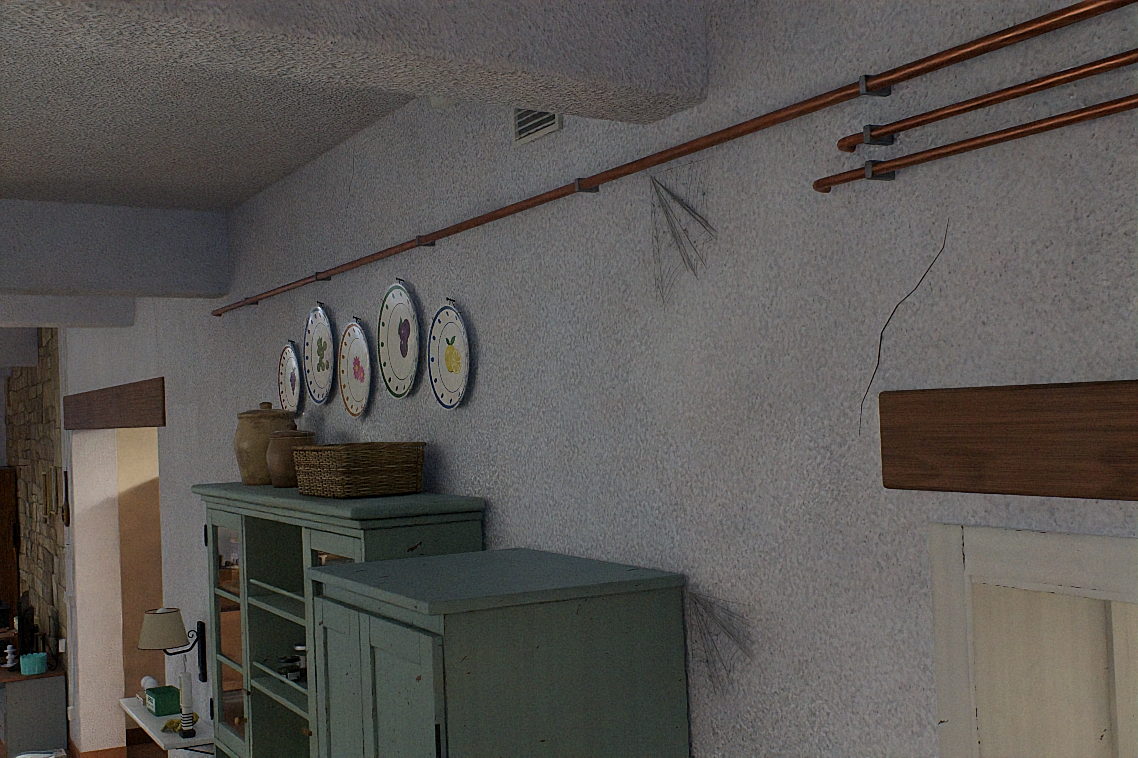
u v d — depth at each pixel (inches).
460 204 128.12
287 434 154.30
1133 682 75.21
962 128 70.17
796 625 83.61
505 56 80.35
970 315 69.98
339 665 103.02
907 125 71.47
